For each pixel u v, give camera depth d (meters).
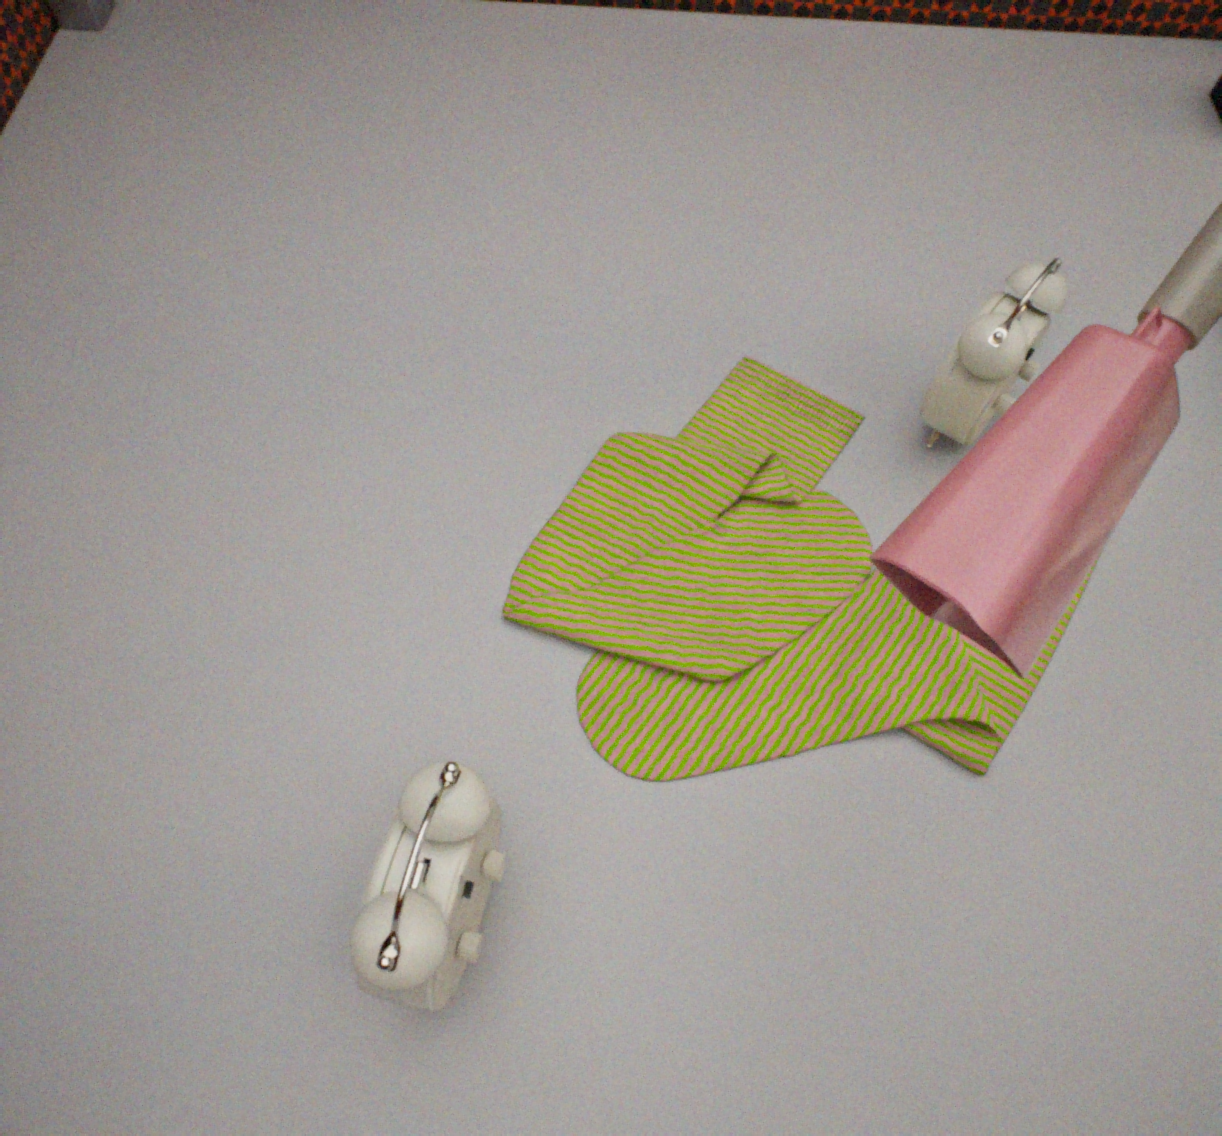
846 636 0.556
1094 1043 0.457
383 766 0.508
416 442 0.616
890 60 0.856
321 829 0.489
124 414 0.616
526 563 0.572
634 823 0.499
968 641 0.561
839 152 0.787
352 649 0.541
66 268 0.678
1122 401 0.269
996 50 0.872
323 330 0.660
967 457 0.283
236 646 0.538
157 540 0.570
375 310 0.672
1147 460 0.293
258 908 0.469
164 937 0.460
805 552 0.586
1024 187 0.776
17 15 0.763
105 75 0.790
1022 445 0.276
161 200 0.718
